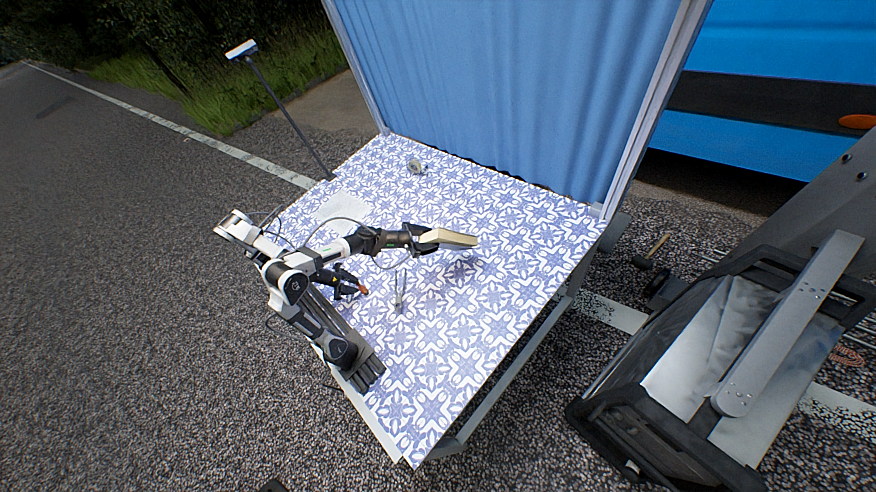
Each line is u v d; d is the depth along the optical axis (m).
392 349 0.923
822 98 1.045
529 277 0.932
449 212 1.192
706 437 0.615
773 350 0.623
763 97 1.145
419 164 1.336
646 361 0.817
